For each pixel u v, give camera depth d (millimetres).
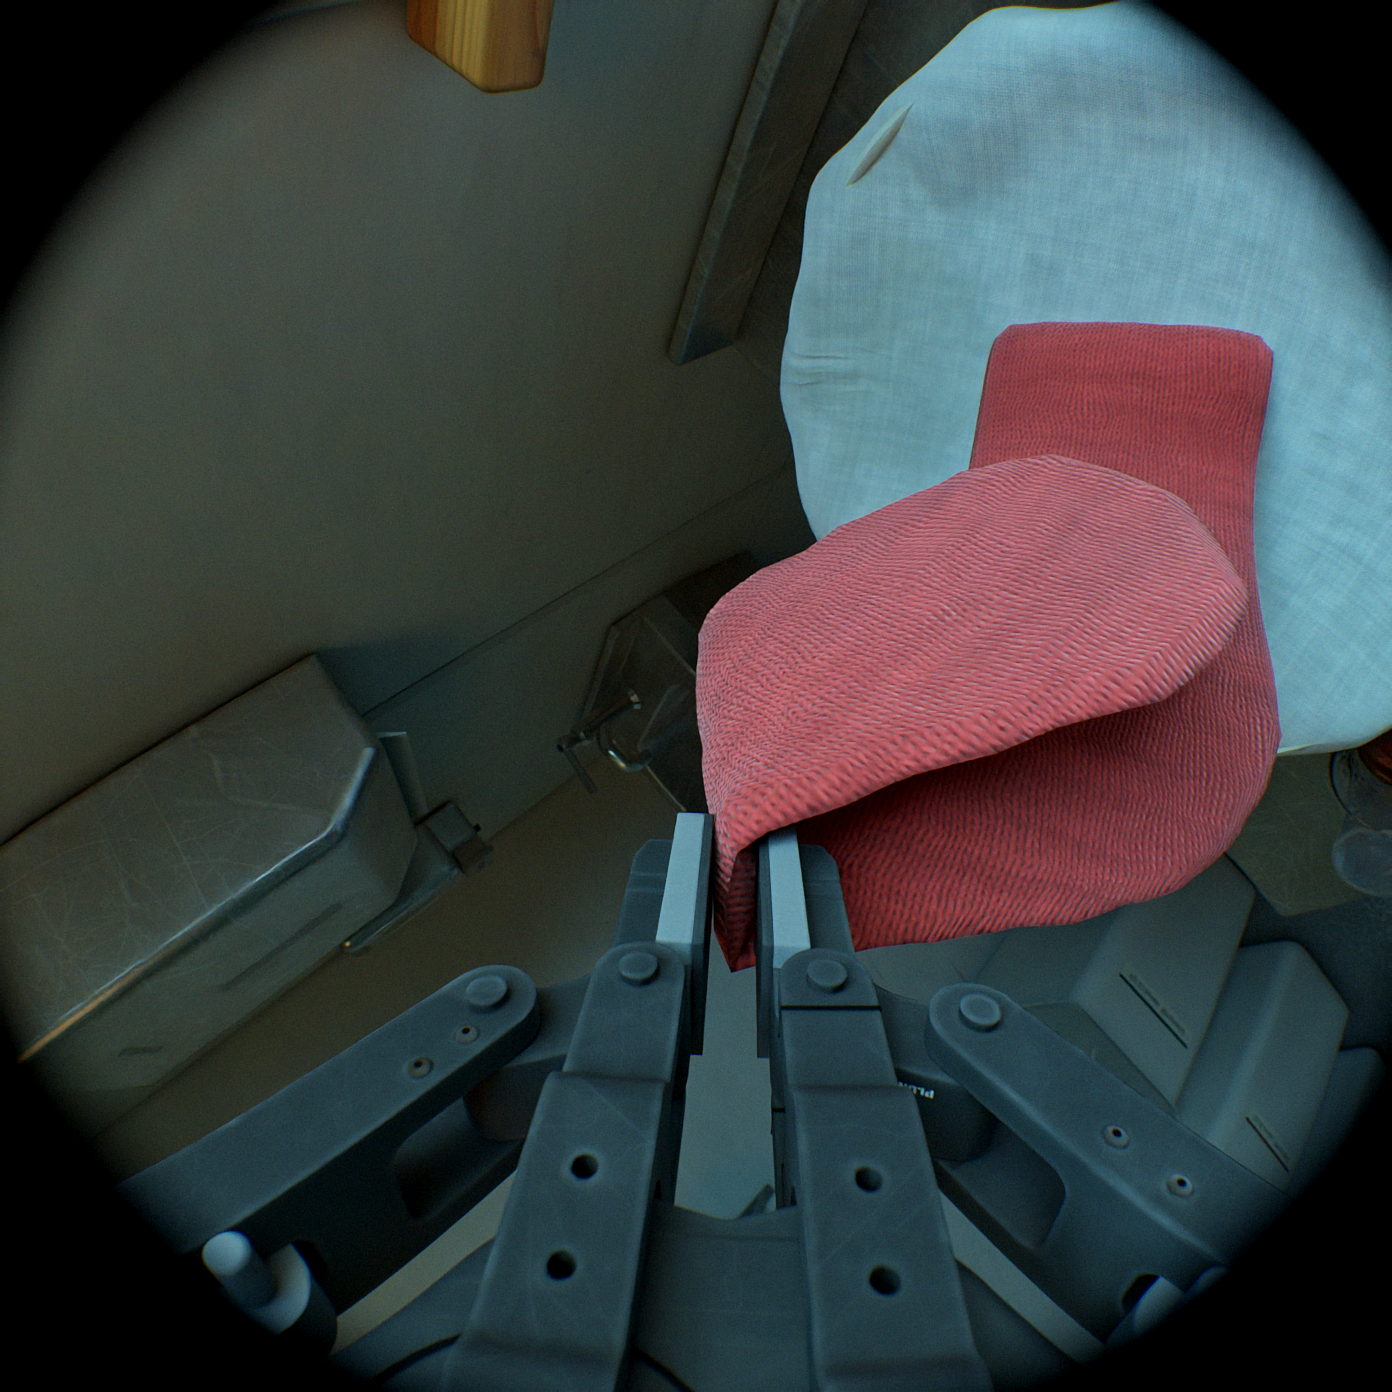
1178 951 1275
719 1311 51
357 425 351
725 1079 1374
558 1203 55
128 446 262
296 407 314
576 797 1549
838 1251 51
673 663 940
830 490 346
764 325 500
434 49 204
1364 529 206
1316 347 191
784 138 376
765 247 455
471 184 285
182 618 360
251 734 434
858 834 143
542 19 192
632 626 929
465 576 553
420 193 272
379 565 460
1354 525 208
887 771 114
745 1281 53
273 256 248
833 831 145
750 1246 57
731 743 140
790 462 910
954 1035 78
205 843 397
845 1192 56
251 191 221
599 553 706
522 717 956
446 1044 76
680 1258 55
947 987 85
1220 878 1394
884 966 1575
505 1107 82
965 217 249
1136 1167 60
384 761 469
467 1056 75
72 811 379
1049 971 1332
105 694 355
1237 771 158
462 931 1361
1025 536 149
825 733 124
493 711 852
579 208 340
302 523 377
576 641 867
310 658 470
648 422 568
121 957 356
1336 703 227
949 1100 78
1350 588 216
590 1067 74
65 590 287
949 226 254
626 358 476
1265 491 229
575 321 409
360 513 406
